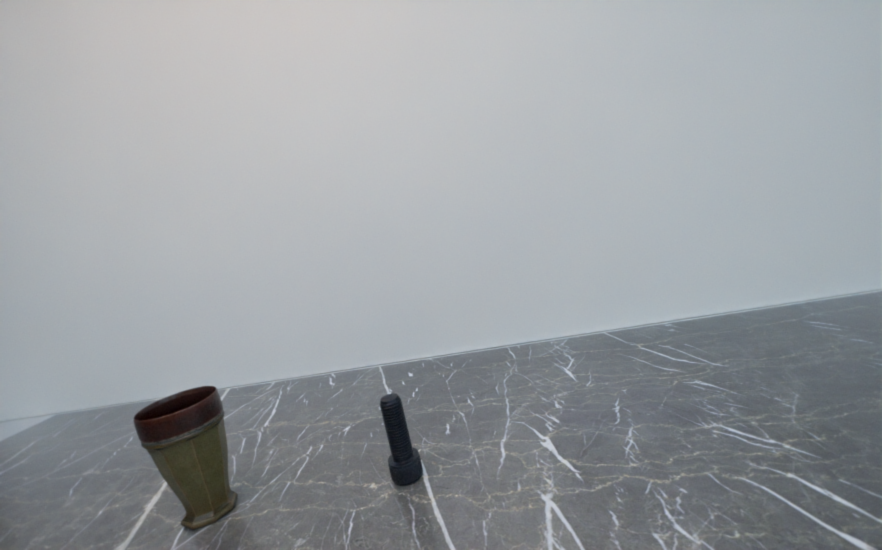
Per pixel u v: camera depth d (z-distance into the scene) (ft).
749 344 1.557
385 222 2.058
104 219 2.240
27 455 1.913
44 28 2.089
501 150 1.931
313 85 1.980
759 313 1.834
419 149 1.975
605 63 1.813
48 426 2.272
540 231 1.976
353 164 2.025
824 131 1.760
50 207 2.266
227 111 2.053
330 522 1.050
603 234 1.943
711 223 1.879
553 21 1.808
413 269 2.084
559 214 1.951
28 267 2.351
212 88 2.041
